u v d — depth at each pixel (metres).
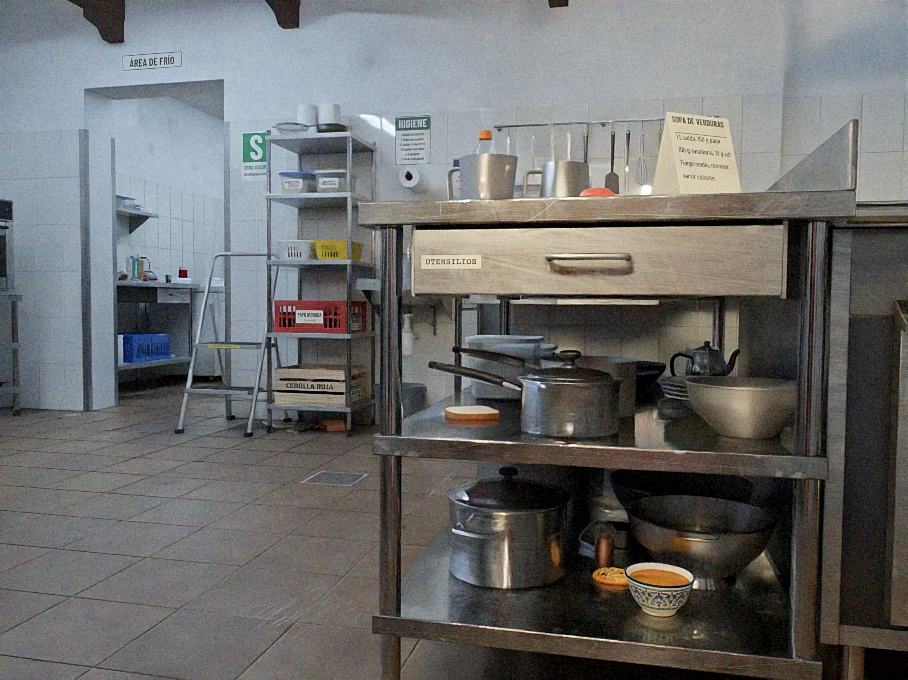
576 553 1.623
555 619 1.283
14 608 1.803
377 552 2.225
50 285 5.022
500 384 1.378
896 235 1.217
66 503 2.736
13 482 3.040
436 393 4.448
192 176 7.730
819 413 1.131
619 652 1.205
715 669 1.172
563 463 1.212
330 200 4.206
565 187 1.670
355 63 4.474
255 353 4.703
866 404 1.238
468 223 1.211
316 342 4.606
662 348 4.143
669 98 4.079
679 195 1.134
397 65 4.416
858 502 1.248
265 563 2.125
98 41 4.860
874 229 1.224
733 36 3.992
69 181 4.952
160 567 2.087
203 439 4.017
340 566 2.105
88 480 3.086
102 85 4.868
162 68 4.762
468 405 1.658
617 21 4.123
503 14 4.262
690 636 1.222
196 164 7.797
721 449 1.178
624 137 4.138
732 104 4.004
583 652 1.218
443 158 4.374
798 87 4.023
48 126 4.974
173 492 2.902
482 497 1.445
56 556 2.170
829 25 3.975
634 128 4.124
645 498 1.603
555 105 4.216
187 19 4.710
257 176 4.643
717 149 1.318
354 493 2.908
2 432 4.178
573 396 1.258
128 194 6.747
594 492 2.148
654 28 4.081
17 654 1.570
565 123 4.157
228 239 4.708
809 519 1.137
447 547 1.656
